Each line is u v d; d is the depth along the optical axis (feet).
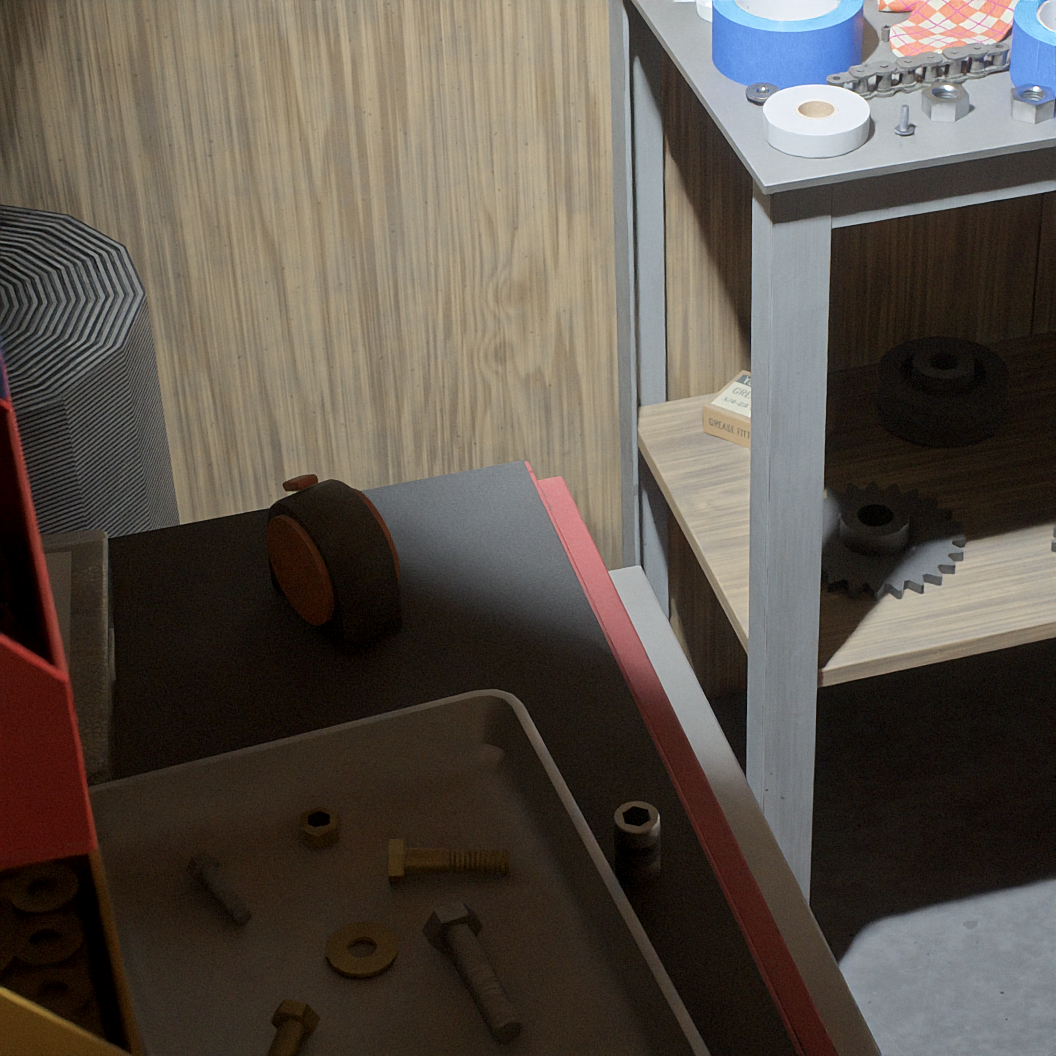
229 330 7.805
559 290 8.021
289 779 4.497
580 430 8.349
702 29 6.864
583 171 7.797
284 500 4.818
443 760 4.568
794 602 7.066
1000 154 6.347
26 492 2.657
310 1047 4.095
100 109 7.280
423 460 8.261
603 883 4.184
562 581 4.989
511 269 7.933
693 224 8.005
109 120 7.307
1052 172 6.463
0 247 6.857
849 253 8.215
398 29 7.372
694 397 8.304
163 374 7.835
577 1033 4.097
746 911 4.379
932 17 6.842
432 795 4.533
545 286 8.000
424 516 5.164
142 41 7.194
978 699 9.119
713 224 8.023
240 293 7.741
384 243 7.767
